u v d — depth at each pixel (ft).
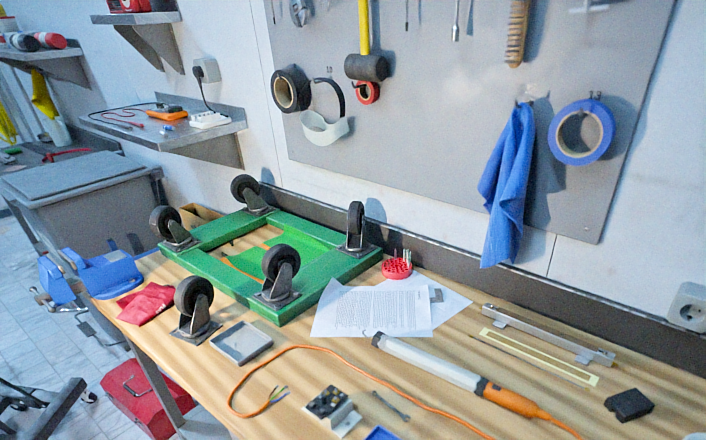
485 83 2.780
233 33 4.188
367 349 3.112
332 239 4.279
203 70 4.520
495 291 3.554
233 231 4.509
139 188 6.451
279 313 3.286
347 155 3.932
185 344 3.215
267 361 3.012
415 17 2.865
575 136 2.582
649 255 2.684
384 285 3.784
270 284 3.454
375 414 2.628
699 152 2.261
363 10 2.945
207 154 4.842
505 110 2.782
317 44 3.520
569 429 2.432
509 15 2.489
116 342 7.091
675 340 2.766
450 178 3.325
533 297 3.335
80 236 6.070
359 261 3.886
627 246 2.746
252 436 2.520
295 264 3.397
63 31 6.759
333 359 3.037
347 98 3.598
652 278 2.741
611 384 2.762
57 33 6.408
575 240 2.957
